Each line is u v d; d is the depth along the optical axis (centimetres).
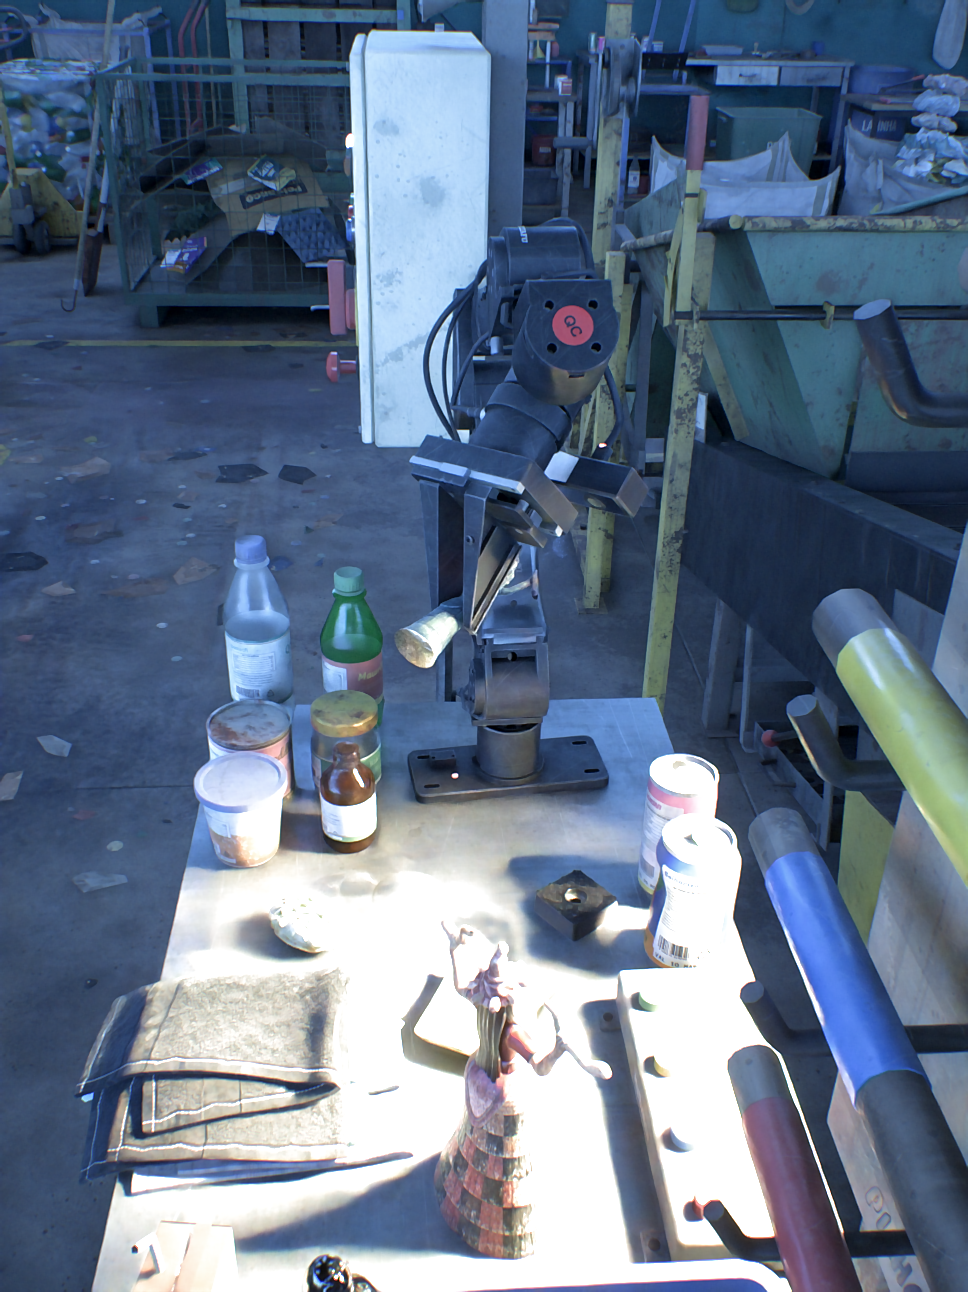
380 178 134.5
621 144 332.5
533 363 77.8
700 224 216.3
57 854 238.8
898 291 205.7
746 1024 87.5
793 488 214.5
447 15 900.9
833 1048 42.3
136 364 511.0
